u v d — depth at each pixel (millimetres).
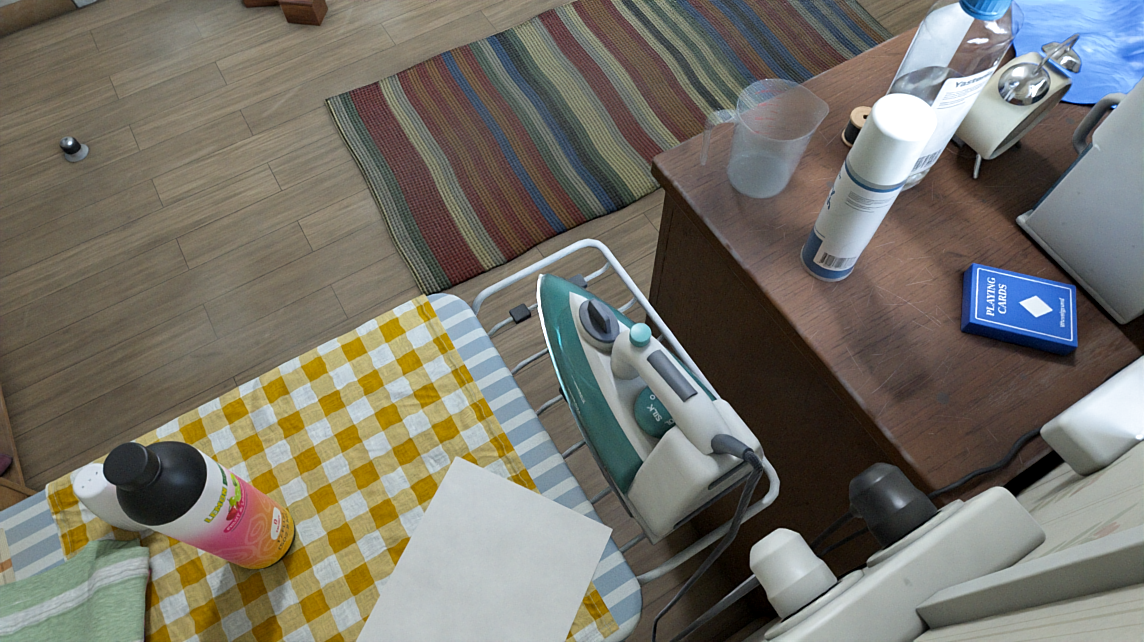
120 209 1842
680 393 514
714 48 2063
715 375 963
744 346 841
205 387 1605
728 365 909
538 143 1911
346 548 599
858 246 659
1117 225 636
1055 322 663
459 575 587
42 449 1545
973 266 693
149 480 426
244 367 1627
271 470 632
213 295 1717
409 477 627
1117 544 220
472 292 1707
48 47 2126
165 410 1582
